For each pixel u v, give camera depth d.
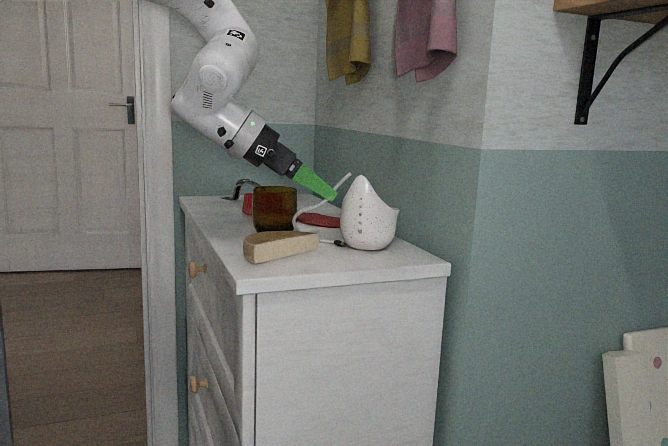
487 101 0.803
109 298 2.949
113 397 1.988
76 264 3.368
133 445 1.720
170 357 1.449
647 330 1.018
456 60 0.865
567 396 0.995
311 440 0.856
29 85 3.111
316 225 1.095
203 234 1.003
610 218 0.942
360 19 1.102
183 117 0.832
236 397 0.840
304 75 1.439
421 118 0.969
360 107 1.203
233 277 0.763
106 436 1.760
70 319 2.656
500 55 0.795
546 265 0.911
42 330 2.521
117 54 3.183
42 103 3.138
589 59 0.848
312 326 0.815
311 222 1.108
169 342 1.440
